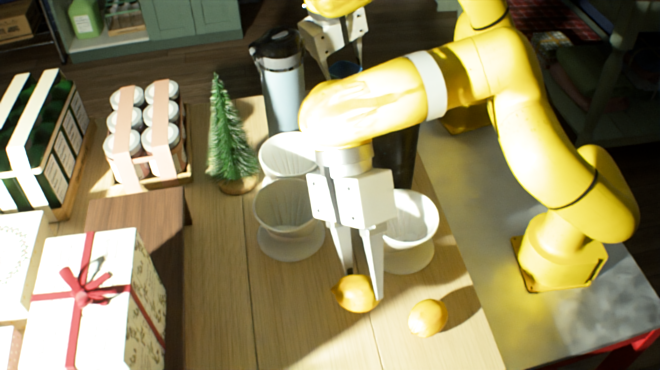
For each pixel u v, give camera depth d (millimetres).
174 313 703
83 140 1039
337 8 839
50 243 598
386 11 3081
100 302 539
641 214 1948
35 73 2705
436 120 1241
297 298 819
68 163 961
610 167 724
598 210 630
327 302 814
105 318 528
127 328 526
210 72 2638
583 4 2790
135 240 606
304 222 902
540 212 1037
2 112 880
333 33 949
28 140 826
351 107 588
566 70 2129
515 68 587
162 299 694
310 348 759
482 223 1019
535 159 581
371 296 702
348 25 958
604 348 850
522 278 927
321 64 1019
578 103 2084
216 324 786
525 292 906
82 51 2710
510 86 608
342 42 980
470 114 1182
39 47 2910
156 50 2809
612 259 951
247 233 910
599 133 1982
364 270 855
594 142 1959
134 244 599
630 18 1521
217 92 835
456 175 1112
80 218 934
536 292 905
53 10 2467
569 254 865
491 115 661
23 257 766
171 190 866
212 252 881
